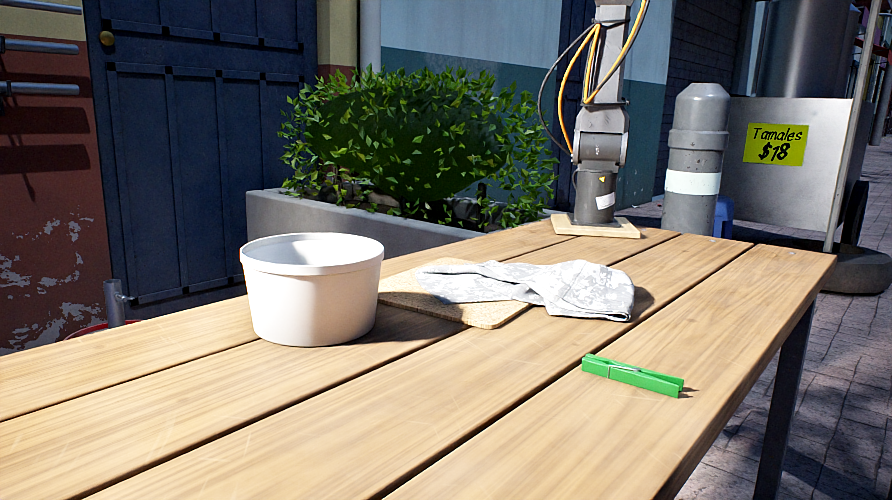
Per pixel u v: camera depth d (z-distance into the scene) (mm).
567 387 427
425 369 449
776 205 3382
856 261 2929
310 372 436
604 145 933
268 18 2343
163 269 2197
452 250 817
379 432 361
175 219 2196
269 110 2422
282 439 350
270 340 485
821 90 3289
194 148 2205
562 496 307
